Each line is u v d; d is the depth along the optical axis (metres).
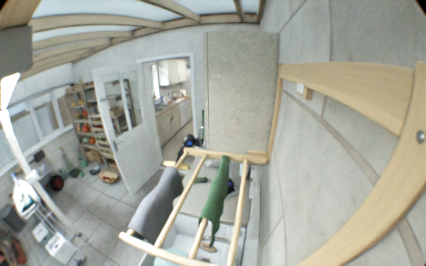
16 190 0.774
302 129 0.256
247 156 0.572
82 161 2.670
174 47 1.741
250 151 0.590
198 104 2.061
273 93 0.556
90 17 0.636
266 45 0.474
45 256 0.758
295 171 0.269
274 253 0.260
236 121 0.652
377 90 0.060
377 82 0.058
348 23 0.082
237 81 0.570
